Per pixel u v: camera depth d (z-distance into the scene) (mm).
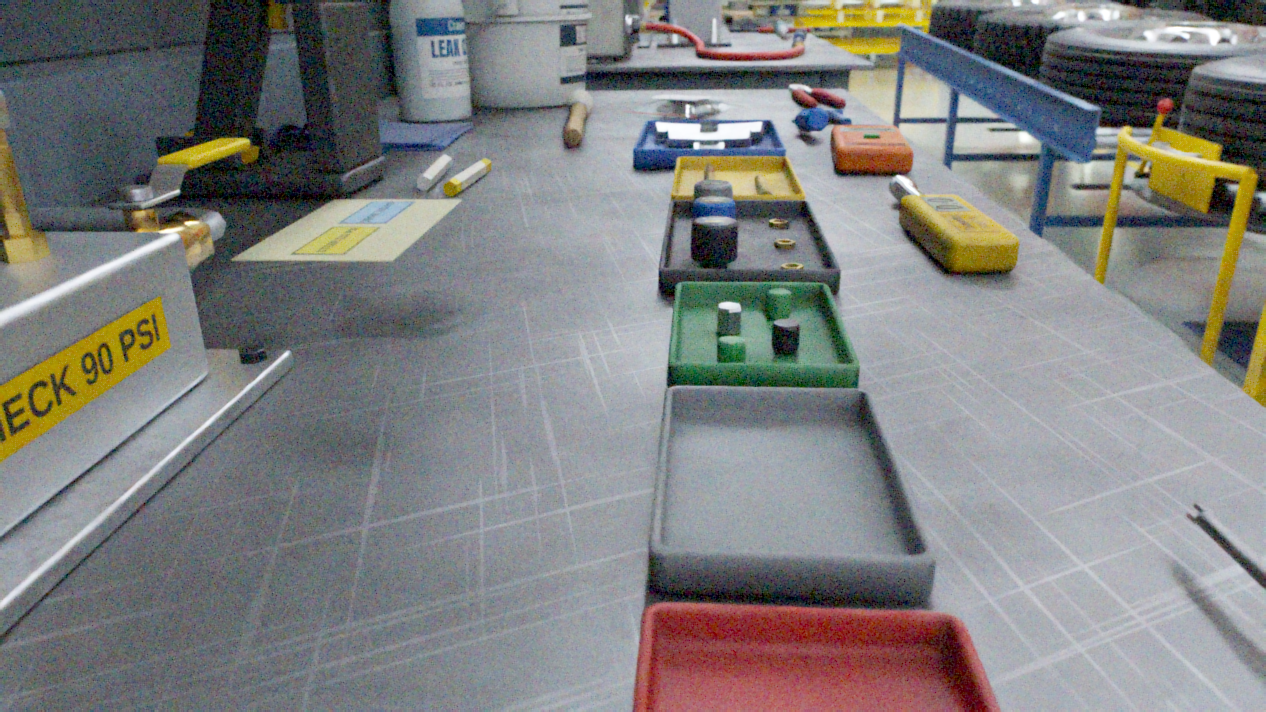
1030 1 5248
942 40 5411
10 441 262
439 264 547
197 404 347
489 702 211
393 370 396
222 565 263
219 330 446
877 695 207
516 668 221
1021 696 210
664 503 272
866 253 556
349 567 261
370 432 341
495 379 385
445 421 348
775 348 398
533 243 589
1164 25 3544
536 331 438
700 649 221
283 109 1068
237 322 456
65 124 704
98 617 242
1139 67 3258
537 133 1034
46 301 277
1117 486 296
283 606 245
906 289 489
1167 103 2606
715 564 241
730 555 240
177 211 481
